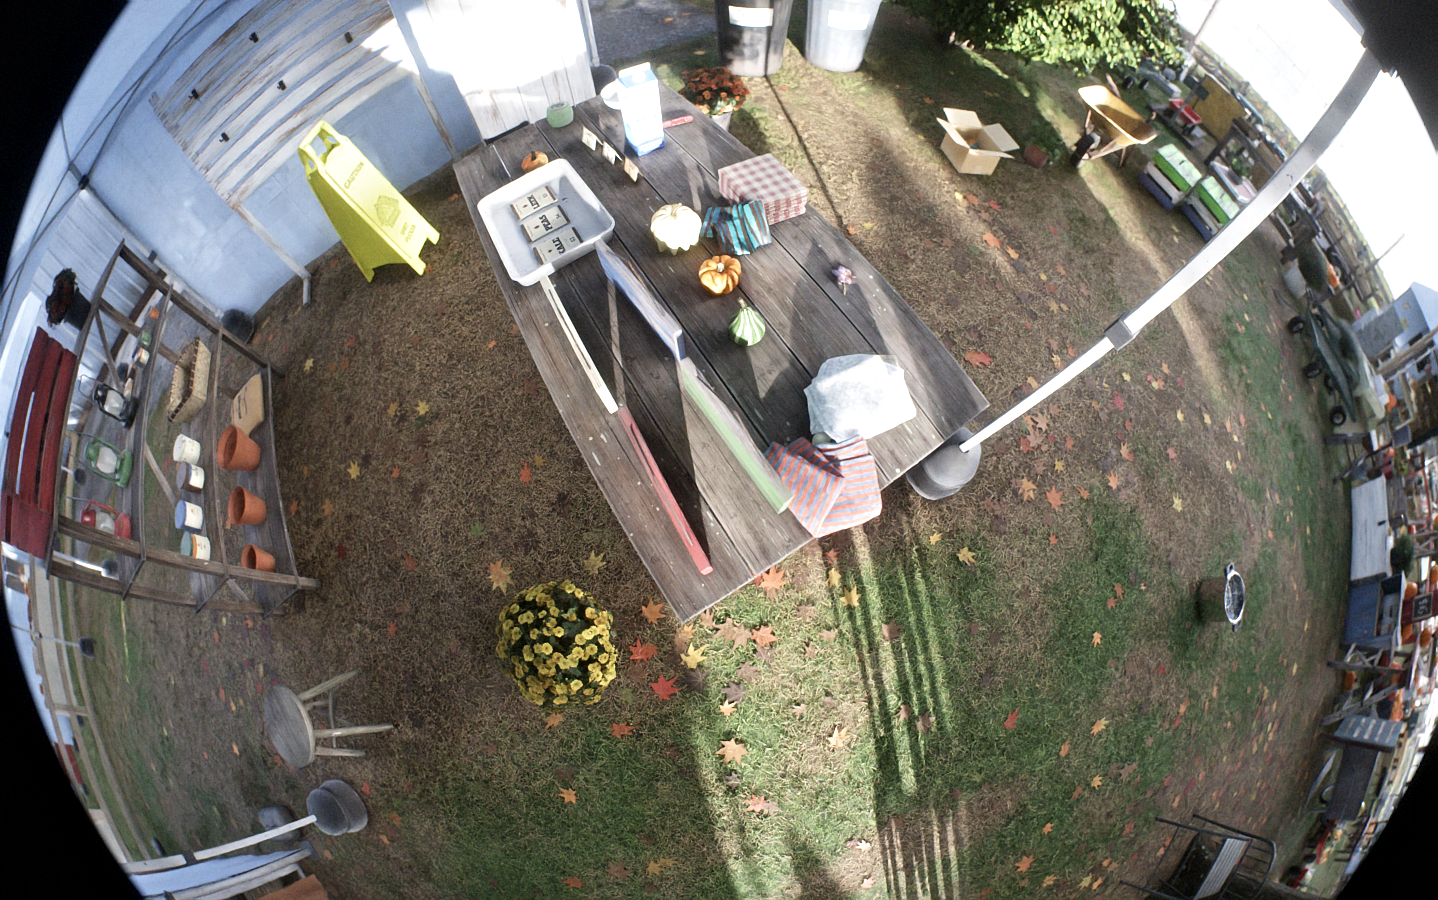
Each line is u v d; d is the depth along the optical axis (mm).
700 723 1333
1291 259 2591
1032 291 1933
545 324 924
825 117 2312
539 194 1049
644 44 2666
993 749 1283
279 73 894
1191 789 1077
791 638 1434
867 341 928
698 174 1081
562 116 1124
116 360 1805
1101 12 1361
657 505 808
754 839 1187
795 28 2812
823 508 775
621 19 2893
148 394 653
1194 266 454
